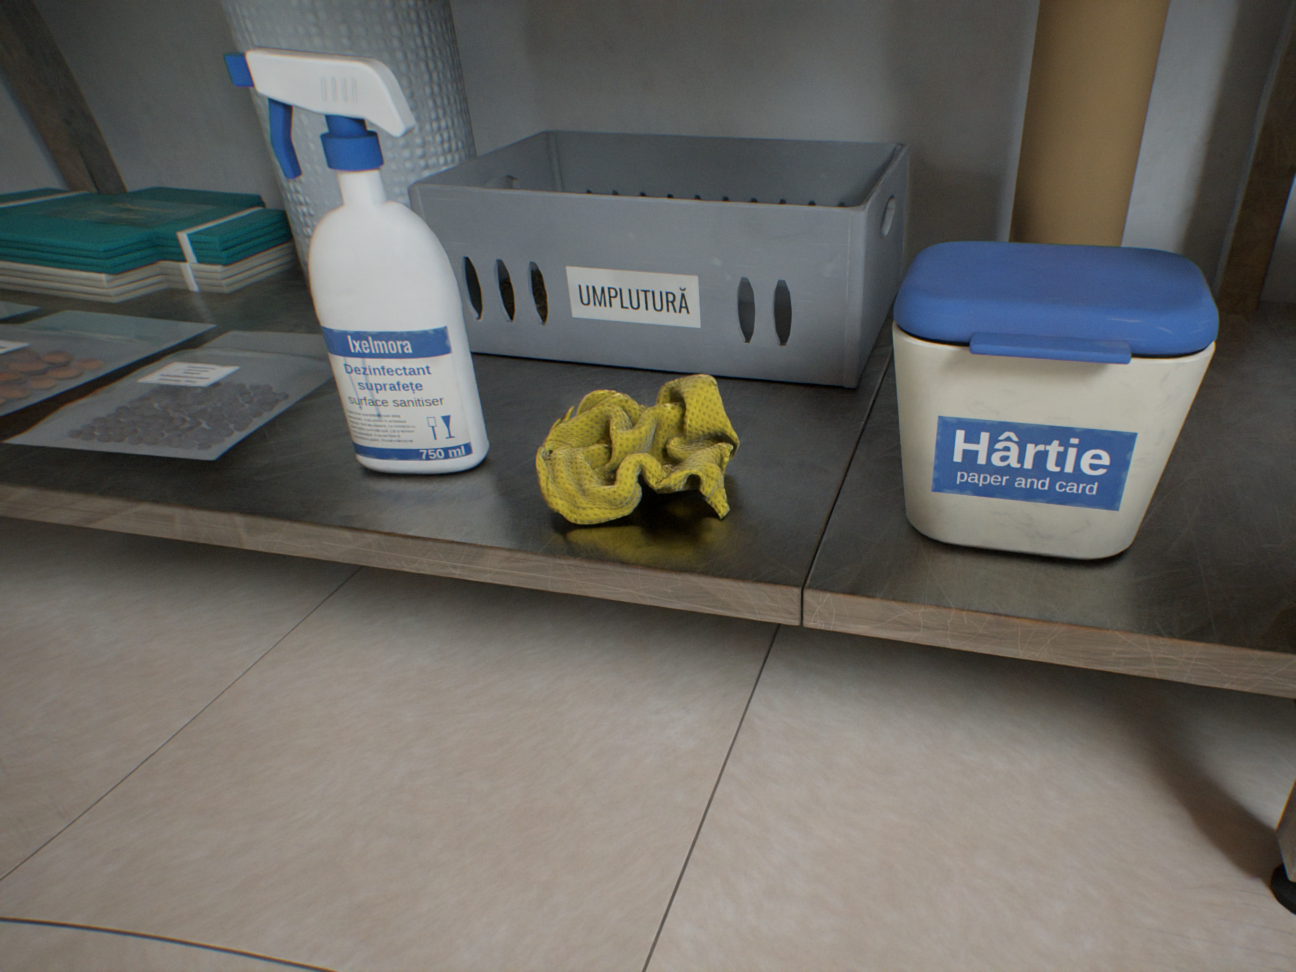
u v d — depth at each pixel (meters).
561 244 0.825
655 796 0.687
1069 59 0.778
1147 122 0.987
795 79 1.044
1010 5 0.963
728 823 0.665
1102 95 0.782
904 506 0.657
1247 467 0.700
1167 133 0.987
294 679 0.801
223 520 0.662
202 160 1.271
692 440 0.688
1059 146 0.811
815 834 0.657
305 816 0.677
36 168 1.286
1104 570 0.589
